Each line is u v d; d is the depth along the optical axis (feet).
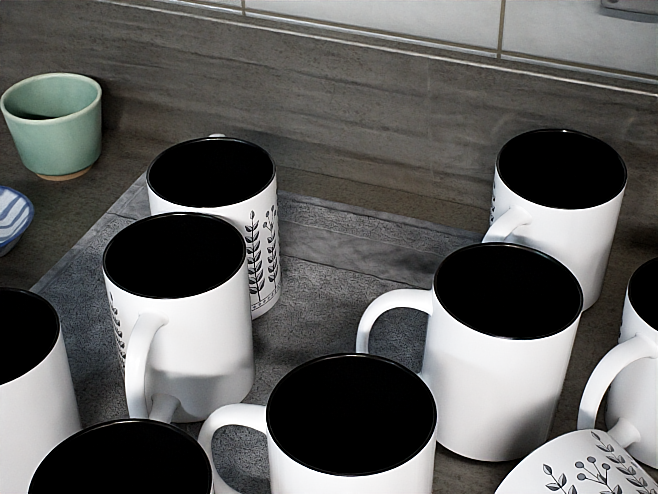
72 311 2.418
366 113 2.703
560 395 2.060
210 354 2.053
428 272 2.508
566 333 1.906
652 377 1.942
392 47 2.576
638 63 2.432
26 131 2.730
